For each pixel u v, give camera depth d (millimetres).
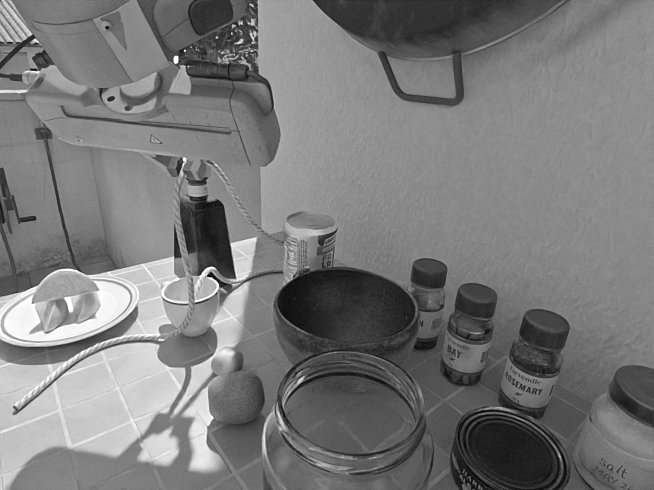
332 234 515
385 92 528
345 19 453
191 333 466
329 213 677
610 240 359
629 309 358
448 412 384
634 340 359
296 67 662
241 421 348
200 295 500
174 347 455
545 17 360
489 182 441
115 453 326
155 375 412
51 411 361
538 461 302
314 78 633
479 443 316
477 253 471
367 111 560
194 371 421
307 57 635
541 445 316
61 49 232
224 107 291
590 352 393
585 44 341
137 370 417
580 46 344
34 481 298
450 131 465
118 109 297
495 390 414
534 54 375
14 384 388
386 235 583
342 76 583
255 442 344
